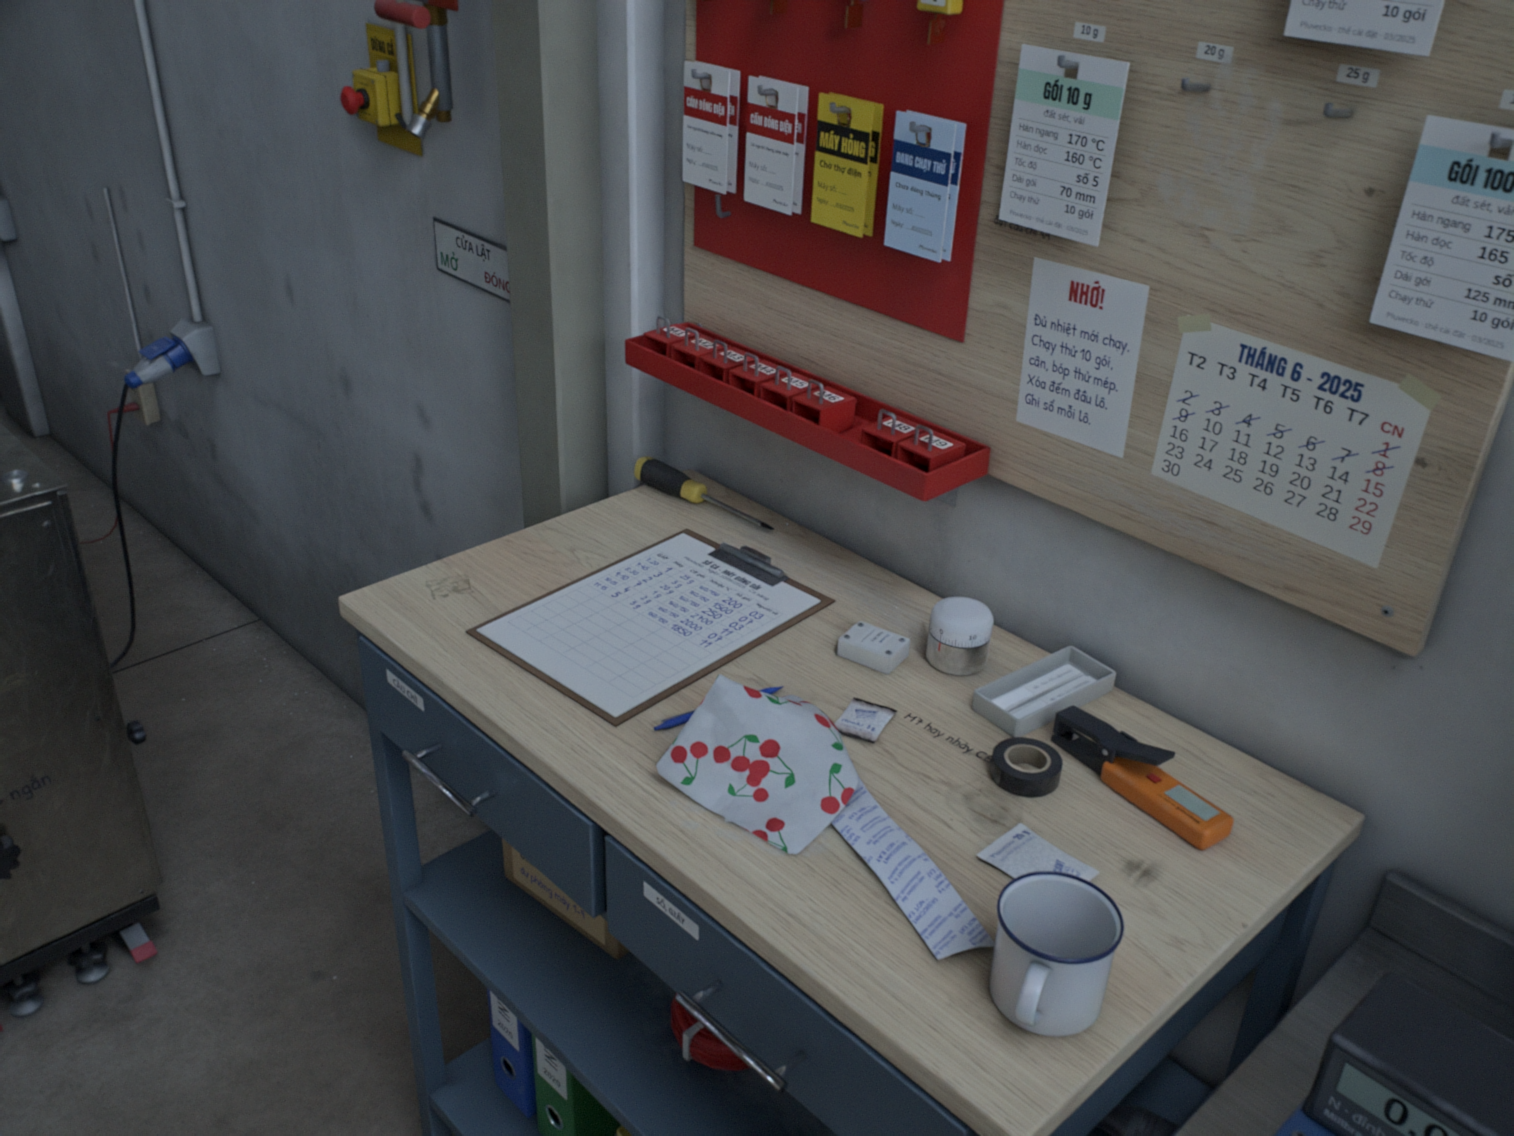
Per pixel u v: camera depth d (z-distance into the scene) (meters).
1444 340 0.980
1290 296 1.073
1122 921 0.953
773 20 1.370
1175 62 1.080
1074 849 1.136
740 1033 1.110
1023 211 1.205
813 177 1.400
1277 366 1.100
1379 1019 0.970
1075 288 1.215
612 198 1.615
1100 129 1.125
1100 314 1.205
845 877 1.097
